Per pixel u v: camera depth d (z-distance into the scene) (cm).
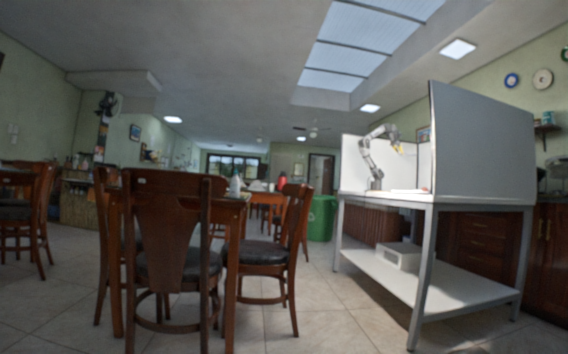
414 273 154.6
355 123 512.5
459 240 181.9
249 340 106.9
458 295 111.2
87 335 84.4
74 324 88.9
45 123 266.6
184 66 297.3
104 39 220.4
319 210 356.2
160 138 622.5
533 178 106.2
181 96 416.2
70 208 265.5
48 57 242.6
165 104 465.5
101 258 99.7
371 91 349.0
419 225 244.5
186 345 95.9
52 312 91.7
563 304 81.4
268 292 168.5
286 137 732.7
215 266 93.7
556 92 126.9
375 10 206.2
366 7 204.4
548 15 110.6
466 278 135.9
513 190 103.5
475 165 101.2
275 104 437.2
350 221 410.9
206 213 78.6
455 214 192.4
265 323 124.9
